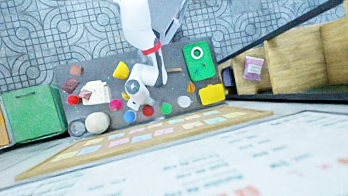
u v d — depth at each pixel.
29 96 1.253
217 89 1.127
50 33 1.792
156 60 0.757
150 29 0.685
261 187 0.235
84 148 0.724
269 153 0.327
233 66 1.201
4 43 1.746
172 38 1.941
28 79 1.782
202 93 1.117
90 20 1.834
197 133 0.606
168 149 0.484
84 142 0.906
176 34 1.944
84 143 0.876
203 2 1.968
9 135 1.267
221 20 2.000
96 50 1.851
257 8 2.046
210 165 0.332
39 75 1.793
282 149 0.331
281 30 0.724
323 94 0.610
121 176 0.374
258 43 0.885
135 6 0.588
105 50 1.861
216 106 1.144
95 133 1.020
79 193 0.339
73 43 1.822
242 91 1.214
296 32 0.847
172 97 1.158
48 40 1.792
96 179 0.389
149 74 0.830
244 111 0.769
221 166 0.318
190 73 1.156
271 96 0.882
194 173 0.315
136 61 1.123
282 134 0.406
